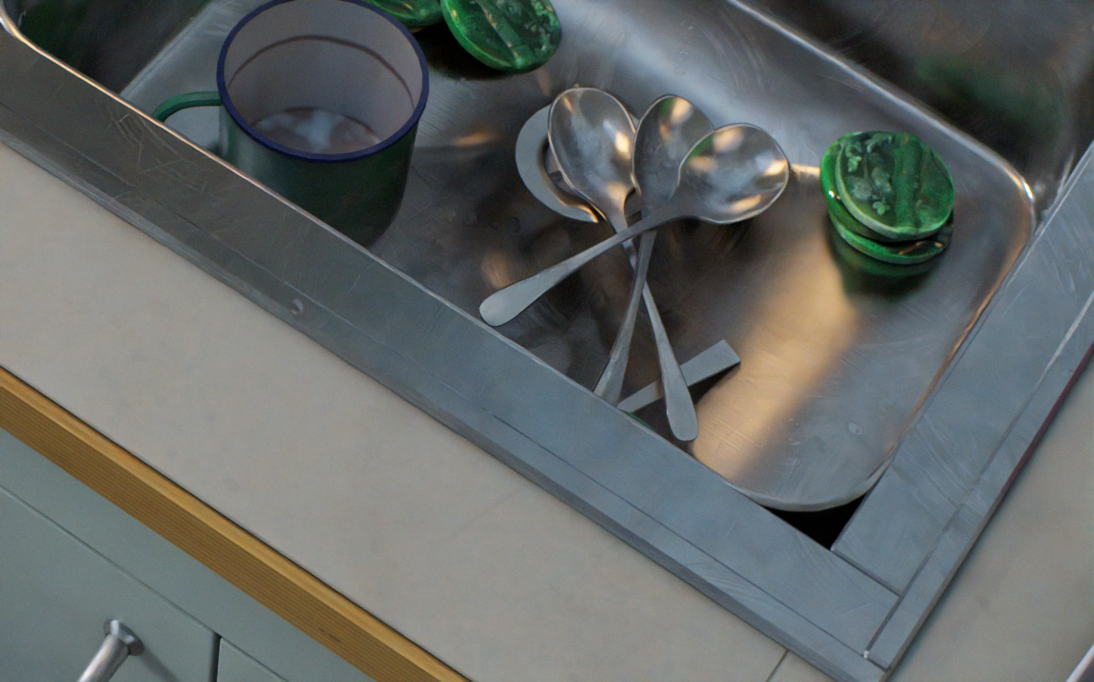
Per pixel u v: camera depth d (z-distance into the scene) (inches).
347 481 36.75
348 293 38.06
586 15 48.56
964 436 37.44
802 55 48.41
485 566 36.23
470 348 37.72
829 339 45.44
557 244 46.08
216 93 43.91
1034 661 35.92
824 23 48.02
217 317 37.91
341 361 37.66
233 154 44.15
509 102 47.50
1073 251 39.11
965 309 45.90
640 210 46.48
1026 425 37.40
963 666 35.83
